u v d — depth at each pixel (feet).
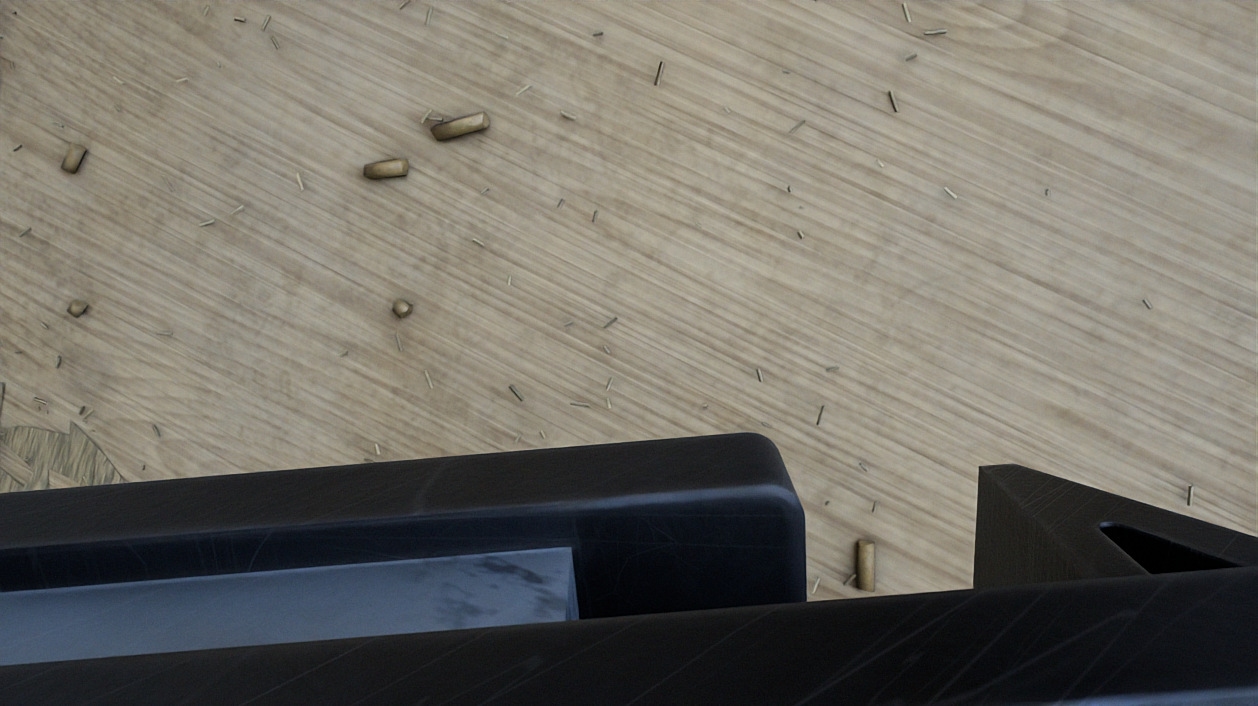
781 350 1.051
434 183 1.113
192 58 1.159
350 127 1.126
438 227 1.120
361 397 1.177
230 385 1.217
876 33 0.979
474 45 1.077
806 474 1.065
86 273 1.241
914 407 1.028
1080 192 0.958
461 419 1.151
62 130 1.216
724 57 1.017
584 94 1.057
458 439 1.156
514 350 1.122
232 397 1.219
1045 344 0.988
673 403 1.088
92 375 1.263
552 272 1.097
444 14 1.079
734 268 1.049
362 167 1.130
